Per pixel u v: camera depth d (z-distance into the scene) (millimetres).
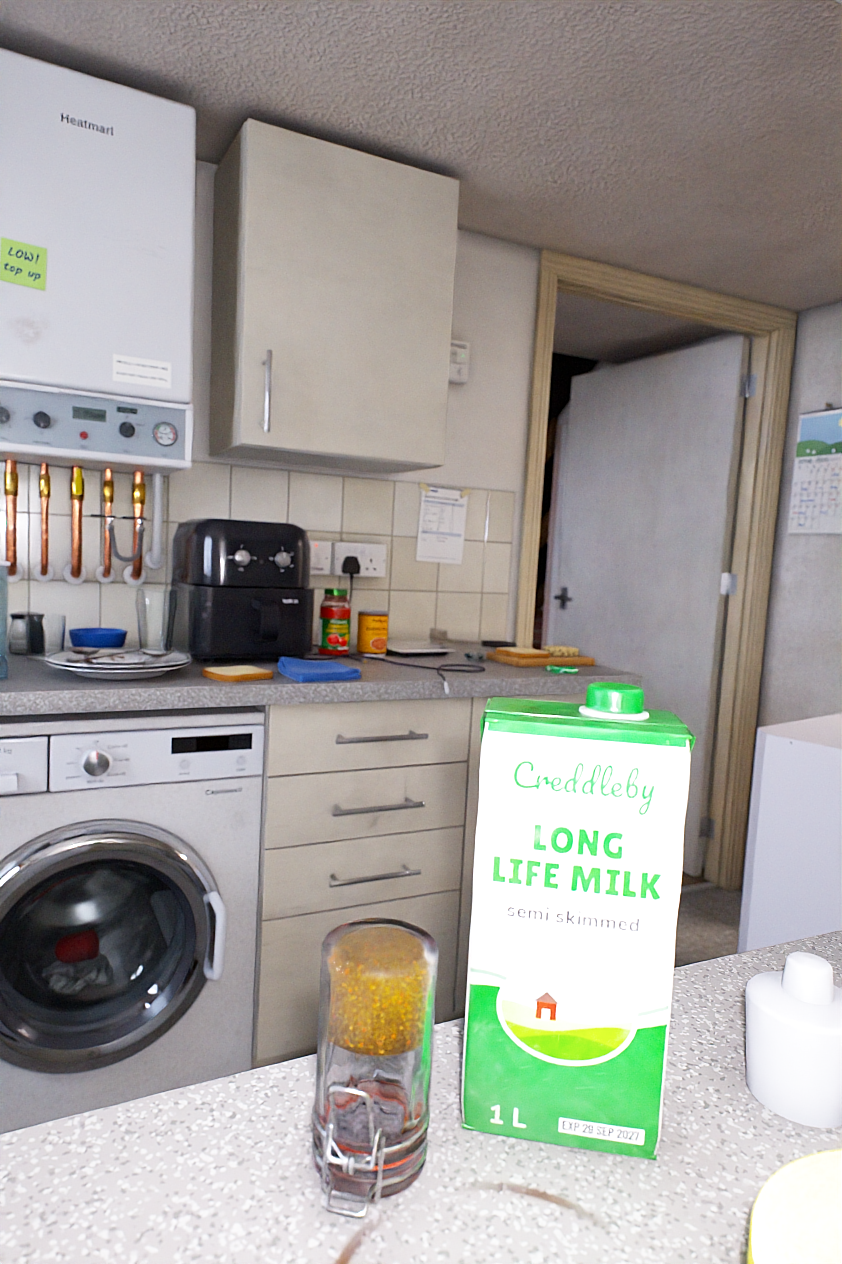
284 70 1565
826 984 408
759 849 1810
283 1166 356
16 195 1529
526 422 2431
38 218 1548
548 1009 370
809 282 2556
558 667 1979
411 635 2335
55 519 1891
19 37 1521
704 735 3065
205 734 1533
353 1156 329
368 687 1635
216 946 1504
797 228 2161
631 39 1422
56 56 1571
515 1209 340
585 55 1471
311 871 1652
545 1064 372
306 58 1523
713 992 518
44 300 1567
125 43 1515
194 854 1563
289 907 1640
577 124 1699
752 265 2433
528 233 2269
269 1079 411
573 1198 347
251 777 1588
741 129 1692
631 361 3605
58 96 1542
